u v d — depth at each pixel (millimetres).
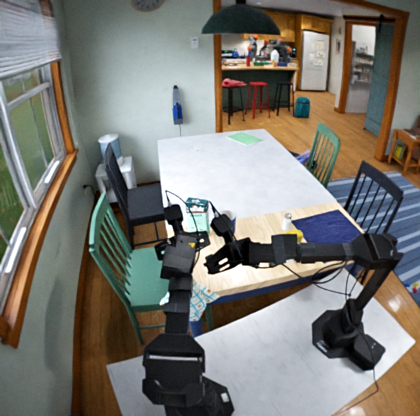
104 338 1511
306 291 1014
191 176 1649
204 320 1448
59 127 1852
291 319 915
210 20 1036
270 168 1720
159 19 1931
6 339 715
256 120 4730
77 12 1663
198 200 1140
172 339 419
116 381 704
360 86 5128
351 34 4255
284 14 5874
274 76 5001
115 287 1142
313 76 6734
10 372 706
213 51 2232
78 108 2207
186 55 2200
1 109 976
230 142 2059
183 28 2037
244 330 887
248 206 1397
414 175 3204
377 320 867
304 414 615
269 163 1776
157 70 2218
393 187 1345
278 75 5004
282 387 703
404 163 3162
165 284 1357
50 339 1090
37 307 1066
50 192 1546
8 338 719
